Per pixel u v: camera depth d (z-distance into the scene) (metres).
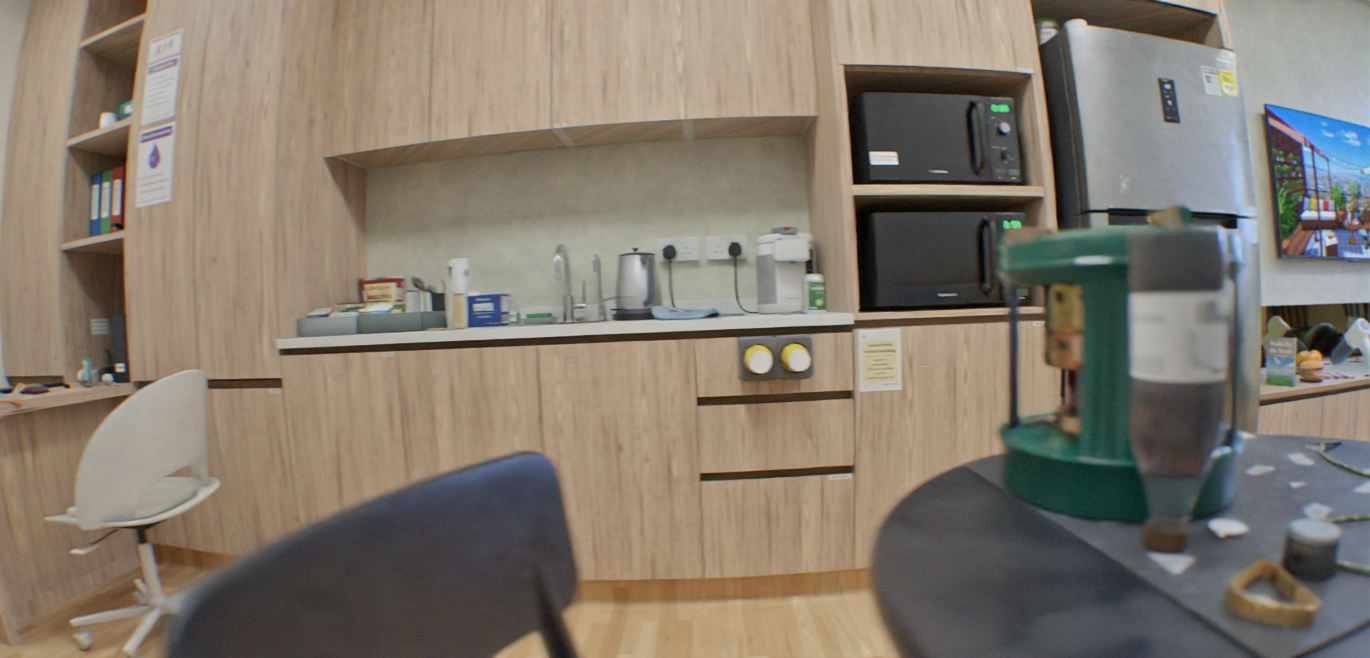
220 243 1.716
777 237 1.997
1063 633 0.263
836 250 1.809
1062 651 0.247
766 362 1.561
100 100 1.865
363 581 0.388
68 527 1.463
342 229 2.102
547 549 0.587
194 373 1.386
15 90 1.700
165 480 1.554
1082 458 0.400
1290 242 2.104
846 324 1.735
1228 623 0.228
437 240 2.279
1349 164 2.073
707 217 2.260
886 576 0.359
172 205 1.713
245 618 0.275
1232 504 0.374
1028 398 1.701
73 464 1.529
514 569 0.547
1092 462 0.392
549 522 0.594
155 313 1.732
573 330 1.698
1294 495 0.360
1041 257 0.428
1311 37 2.106
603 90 1.928
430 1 1.919
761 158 2.247
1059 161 1.728
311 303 1.900
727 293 2.273
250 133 1.697
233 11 1.677
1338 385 1.678
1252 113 2.142
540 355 1.716
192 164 1.705
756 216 2.258
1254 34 2.119
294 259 1.802
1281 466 0.431
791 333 1.739
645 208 2.262
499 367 1.720
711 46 1.915
